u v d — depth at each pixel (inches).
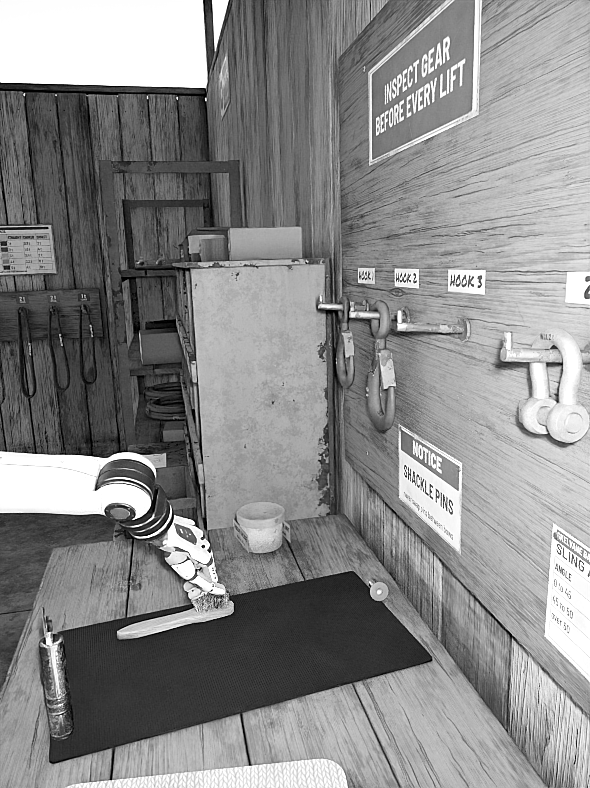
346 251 45.71
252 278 51.83
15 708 30.98
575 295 20.75
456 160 28.20
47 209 156.87
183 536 32.85
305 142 60.96
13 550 128.30
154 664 33.84
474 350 27.86
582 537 21.36
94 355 161.47
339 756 27.37
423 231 32.25
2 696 32.04
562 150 20.89
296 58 62.02
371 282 40.72
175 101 158.39
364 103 39.58
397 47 33.73
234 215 103.81
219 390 53.08
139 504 28.57
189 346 61.28
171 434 112.05
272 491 55.93
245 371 53.24
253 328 52.67
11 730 29.51
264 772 26.42
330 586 41.34
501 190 24.73
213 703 30.71
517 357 19.09
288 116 67.47
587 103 19.53
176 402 149.38
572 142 20.36
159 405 139.19
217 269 51.07
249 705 30.50
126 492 28.16
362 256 42.20
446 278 30.06
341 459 56.49
